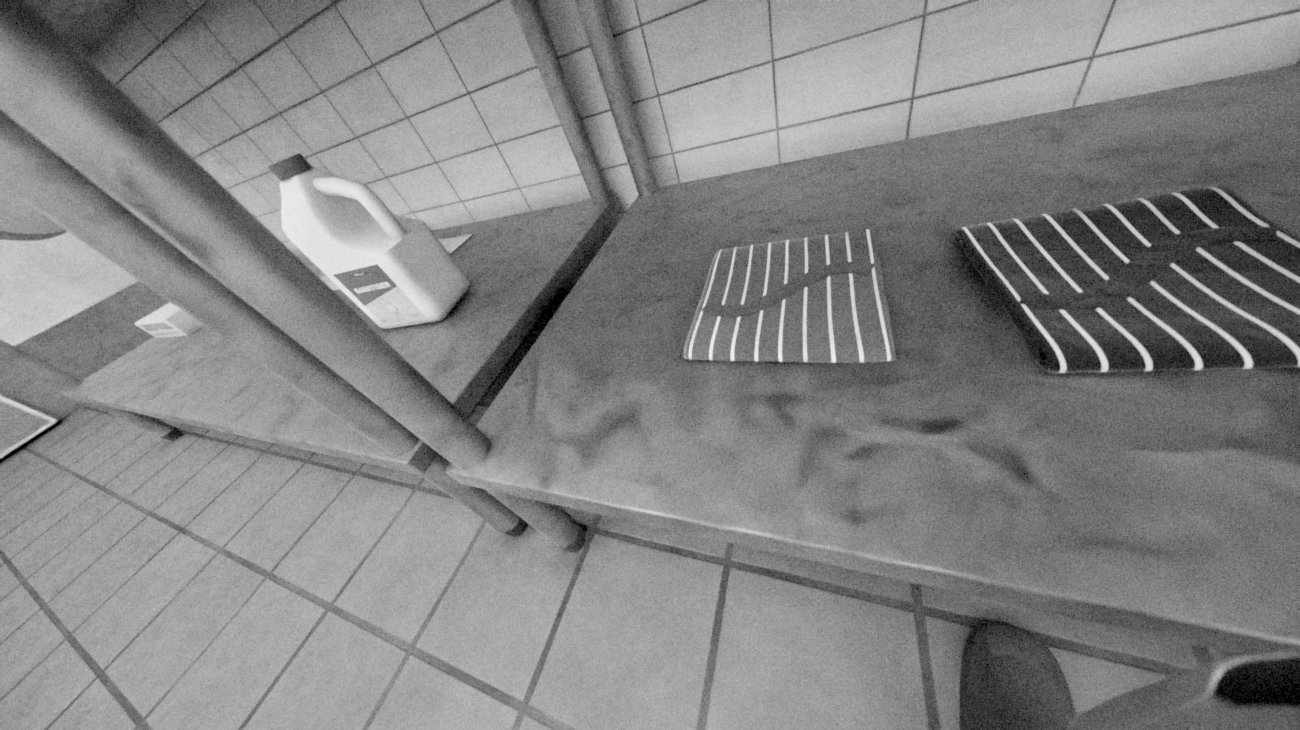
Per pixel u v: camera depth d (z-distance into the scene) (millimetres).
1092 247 331
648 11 601
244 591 677
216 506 880
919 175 516
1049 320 289
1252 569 181
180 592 722
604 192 795
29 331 1598
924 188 490
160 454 1148
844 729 351
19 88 164
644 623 459
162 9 851
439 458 457
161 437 1163
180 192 202
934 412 280
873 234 422
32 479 1299
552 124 777
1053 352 270
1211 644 183
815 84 605
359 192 526
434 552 617
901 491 250
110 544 898
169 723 547
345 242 543
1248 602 175
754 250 481
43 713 622
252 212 1311
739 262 476
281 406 594
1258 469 206
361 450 454
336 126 942
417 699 474
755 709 378
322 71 844
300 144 1020
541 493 339
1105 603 188
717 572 474
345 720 481
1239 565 183
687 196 702
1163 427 232
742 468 294
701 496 288
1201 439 222
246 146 1086
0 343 930
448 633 519
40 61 165
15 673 702
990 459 248
